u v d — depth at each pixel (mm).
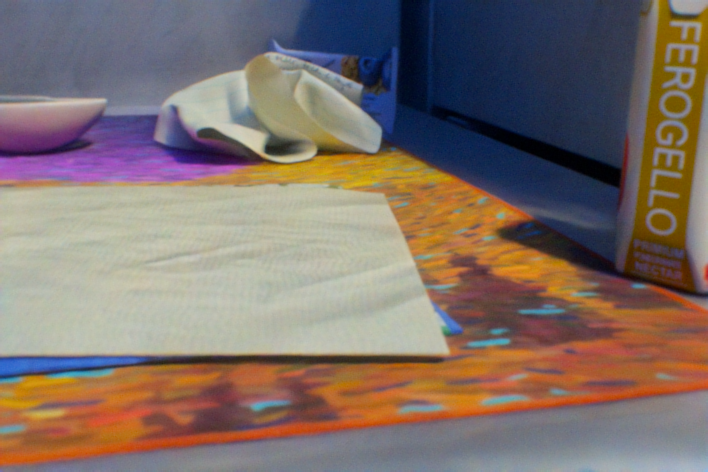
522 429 148
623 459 138
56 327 240
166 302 262
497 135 718
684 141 281
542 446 139
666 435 144
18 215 364
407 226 373
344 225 355
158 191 413
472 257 329
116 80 777
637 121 292
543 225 378
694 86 277
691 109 278
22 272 288
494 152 569
